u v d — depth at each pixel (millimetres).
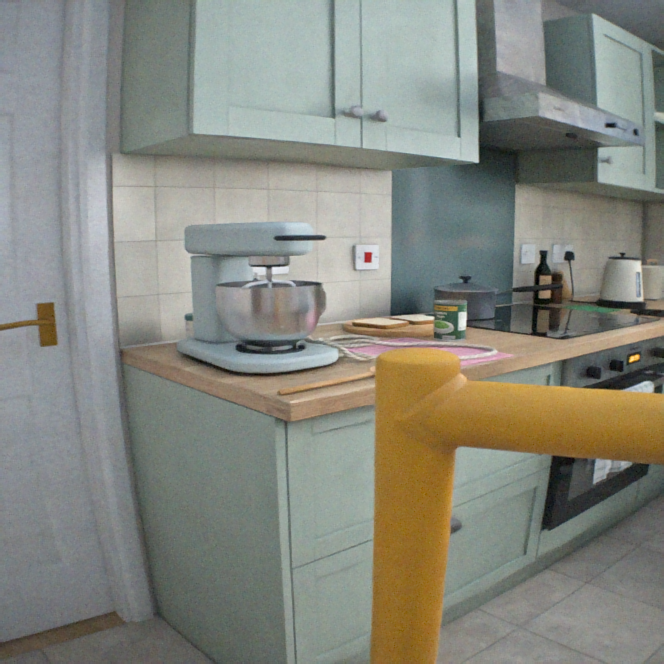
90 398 1428
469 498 1414
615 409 550
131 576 1555
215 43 1094
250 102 1179
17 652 1400
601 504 1892
